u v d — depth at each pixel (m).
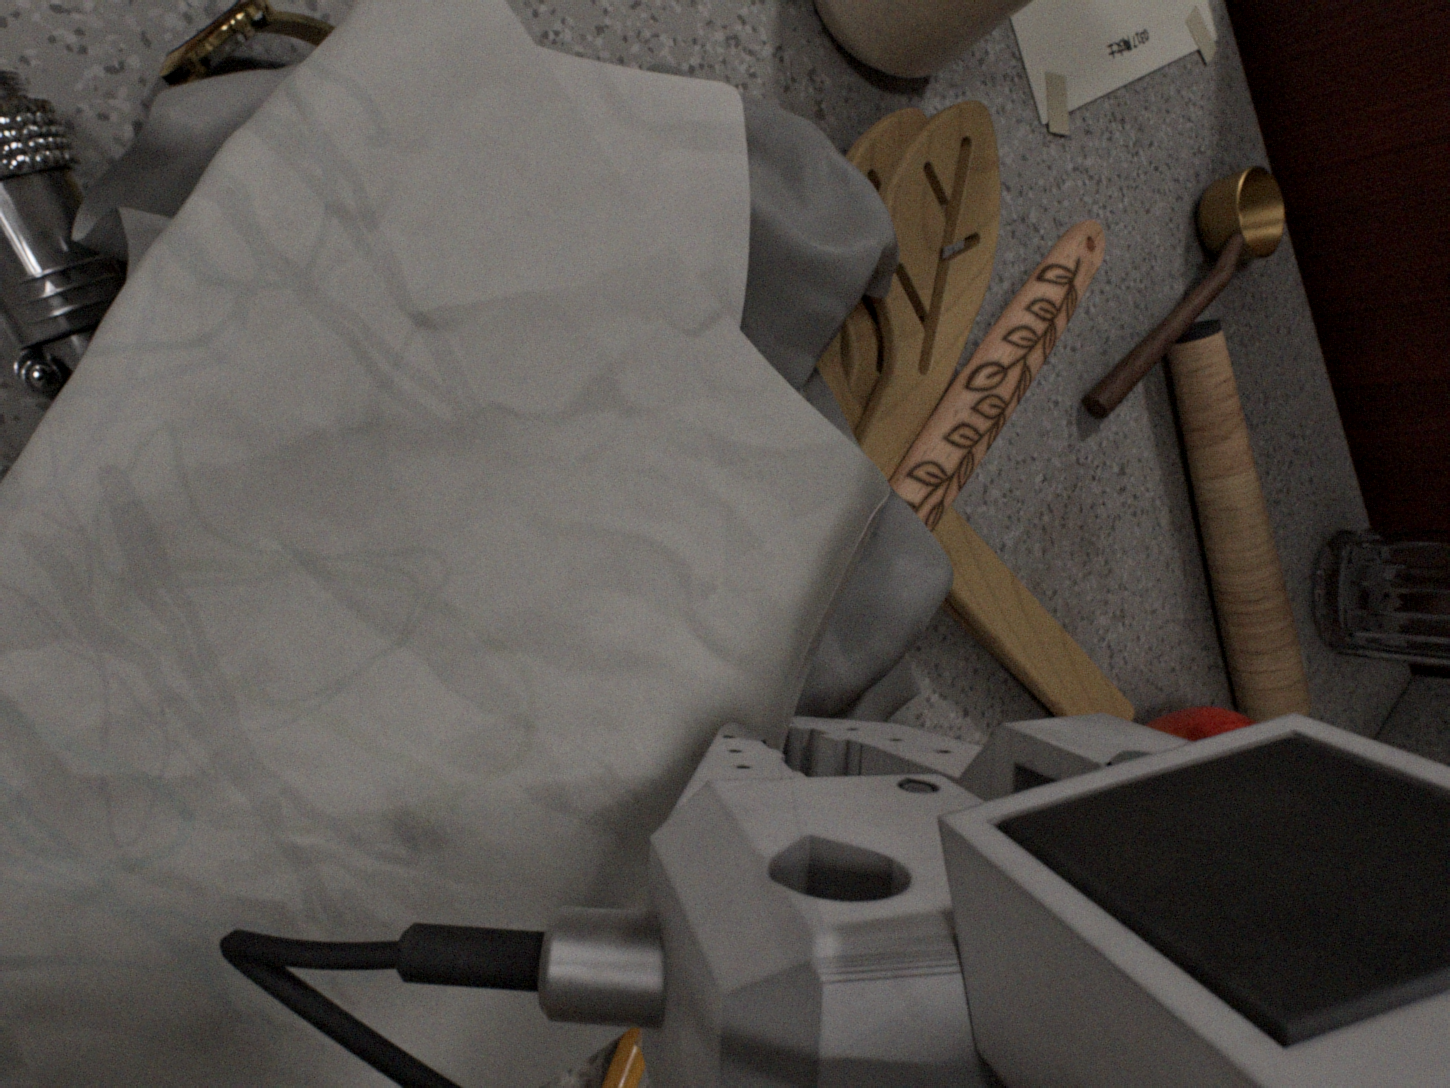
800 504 0.197
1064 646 0.409
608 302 0.196
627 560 0.196
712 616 0.195
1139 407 0.477
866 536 0.162
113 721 0.168
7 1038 0.184
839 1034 0.078
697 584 0.196
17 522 0.159
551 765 0.189
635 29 0.320
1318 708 0.577
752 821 0.103
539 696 0.190
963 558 0.374
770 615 0.193
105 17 0.238
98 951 0.181
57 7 0.233
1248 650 0.497
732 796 0.110
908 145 0.335
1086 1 0.451
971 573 0.377
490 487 0.188
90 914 0.178
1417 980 0.051
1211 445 0.474
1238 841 0.066
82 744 0.167
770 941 0.083
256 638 0.173
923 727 0.396
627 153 0.237
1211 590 0.513
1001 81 0.420
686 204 0.238
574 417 0.194
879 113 0.381
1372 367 0.585
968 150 0.349
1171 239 0.491
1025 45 0.427
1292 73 0.534
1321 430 0.577
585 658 0.192
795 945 0.081
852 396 0.341
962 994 0.080
